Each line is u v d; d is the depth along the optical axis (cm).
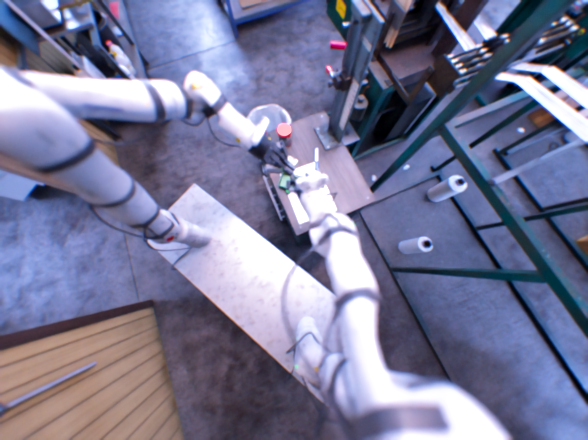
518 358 148.5
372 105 121.3
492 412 140.3
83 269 166.6
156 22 238.5
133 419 112.2
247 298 84.5
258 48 227.1
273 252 89.3
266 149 56.1
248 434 138.0
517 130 197.9
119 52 182.2
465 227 173.7
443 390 18.4
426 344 151.2
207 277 86.8
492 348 150.3
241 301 84.2
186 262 88.4
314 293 84.9
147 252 169.9
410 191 182.4
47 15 127.5
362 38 59.6
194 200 95.7
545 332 149.8
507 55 49.2
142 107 35.8
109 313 123.0
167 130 200.4
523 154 191.2
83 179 32.0
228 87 213.5
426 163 189.4
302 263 166.8
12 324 156.4
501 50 49.8
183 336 153.6
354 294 26.8
